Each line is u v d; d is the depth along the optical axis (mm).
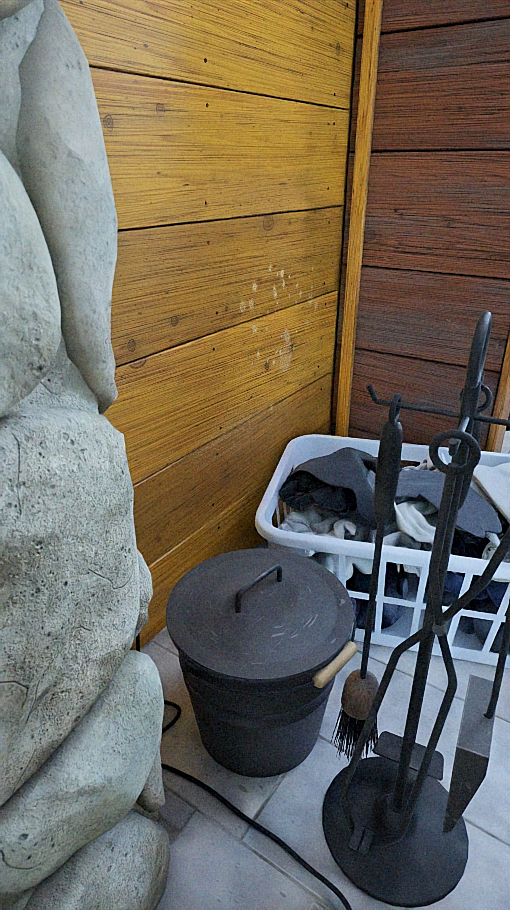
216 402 1095
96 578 456
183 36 804
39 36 327
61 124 334
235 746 823
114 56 721
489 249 1182
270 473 1352
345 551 969
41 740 450
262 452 1294
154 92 786
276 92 1008
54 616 409
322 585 871
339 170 1259
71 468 393
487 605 1085
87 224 365
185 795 840
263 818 811
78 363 407
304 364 1354
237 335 1096
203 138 886
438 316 1292
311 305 1310
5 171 303
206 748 897
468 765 621
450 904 717
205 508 1157
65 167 342
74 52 341
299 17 1009
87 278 379
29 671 396
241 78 924
